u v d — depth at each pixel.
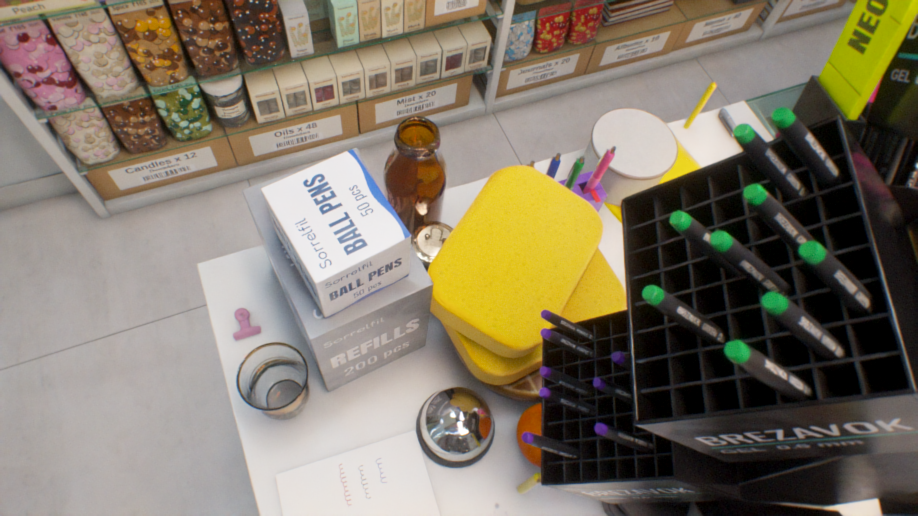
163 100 1.506
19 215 1.711
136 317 1.604
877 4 0.350
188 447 1.468
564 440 0.506
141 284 1.647
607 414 0.503
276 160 1.814
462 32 1.733
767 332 0.282
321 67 1.628
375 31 1.548
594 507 0.648
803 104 0.406
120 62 1.353
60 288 1.623
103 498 1.402
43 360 1.534
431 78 1.777
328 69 1.627
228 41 1.411
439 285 0.591
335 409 0.672
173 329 1.598
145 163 1.641
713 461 0.468
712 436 0.309
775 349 0.281
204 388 1.535
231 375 0.680
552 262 0.621
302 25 1.442
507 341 0.578
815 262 0.226
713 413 0.278
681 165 0.869
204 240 1.723
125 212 1.743
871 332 0.265
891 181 0.430
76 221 1.717
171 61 1.395
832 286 0.240
